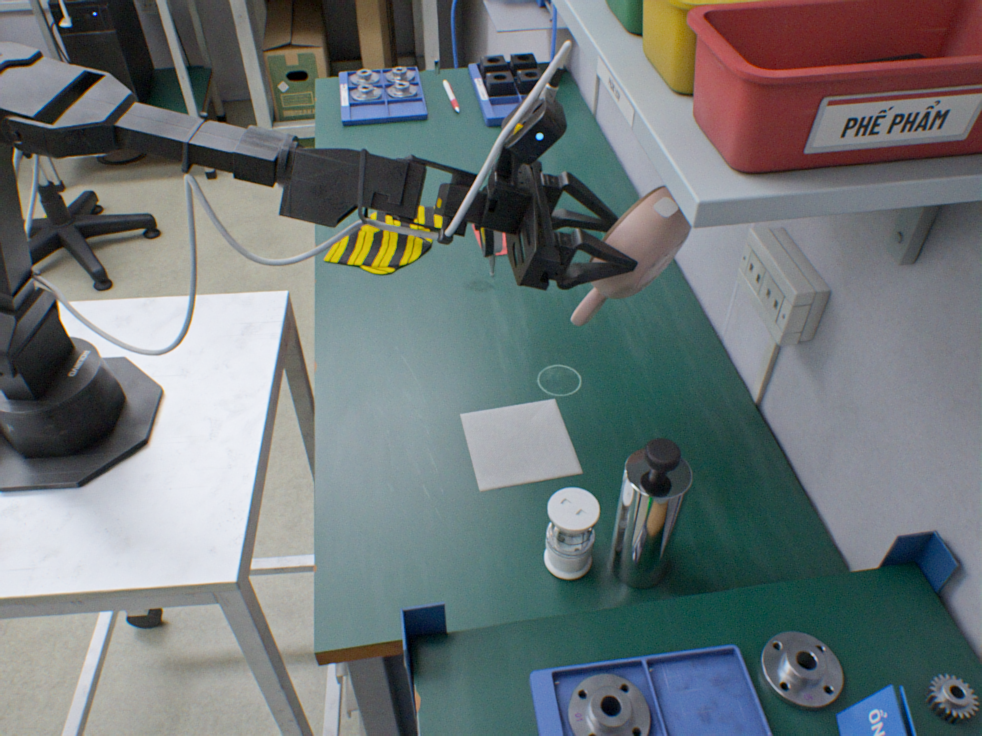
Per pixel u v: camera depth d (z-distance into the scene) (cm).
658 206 70.6
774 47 52.4
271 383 97.3
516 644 62.5
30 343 82.4
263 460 91.1
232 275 257.1
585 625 63.7
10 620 168.6
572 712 57.5
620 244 70.3
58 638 165.5
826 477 83.7
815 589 65.8
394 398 97.7
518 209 66.9
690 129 53.4
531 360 102.5
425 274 116.2
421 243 119.9
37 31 319.7
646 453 67.8
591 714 56.6
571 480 88.2
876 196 48.6
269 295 109.9
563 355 103.2
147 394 94.8
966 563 63.6
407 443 92.3
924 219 62.2
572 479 88.3
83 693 136.5
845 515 80.8
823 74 43.1
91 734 151.2
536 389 98.6
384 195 64.8
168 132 63.3
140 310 107.8
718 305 106.5
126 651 163.3
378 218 126.2
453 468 89.6
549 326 107.4
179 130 63.9
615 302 111.1
